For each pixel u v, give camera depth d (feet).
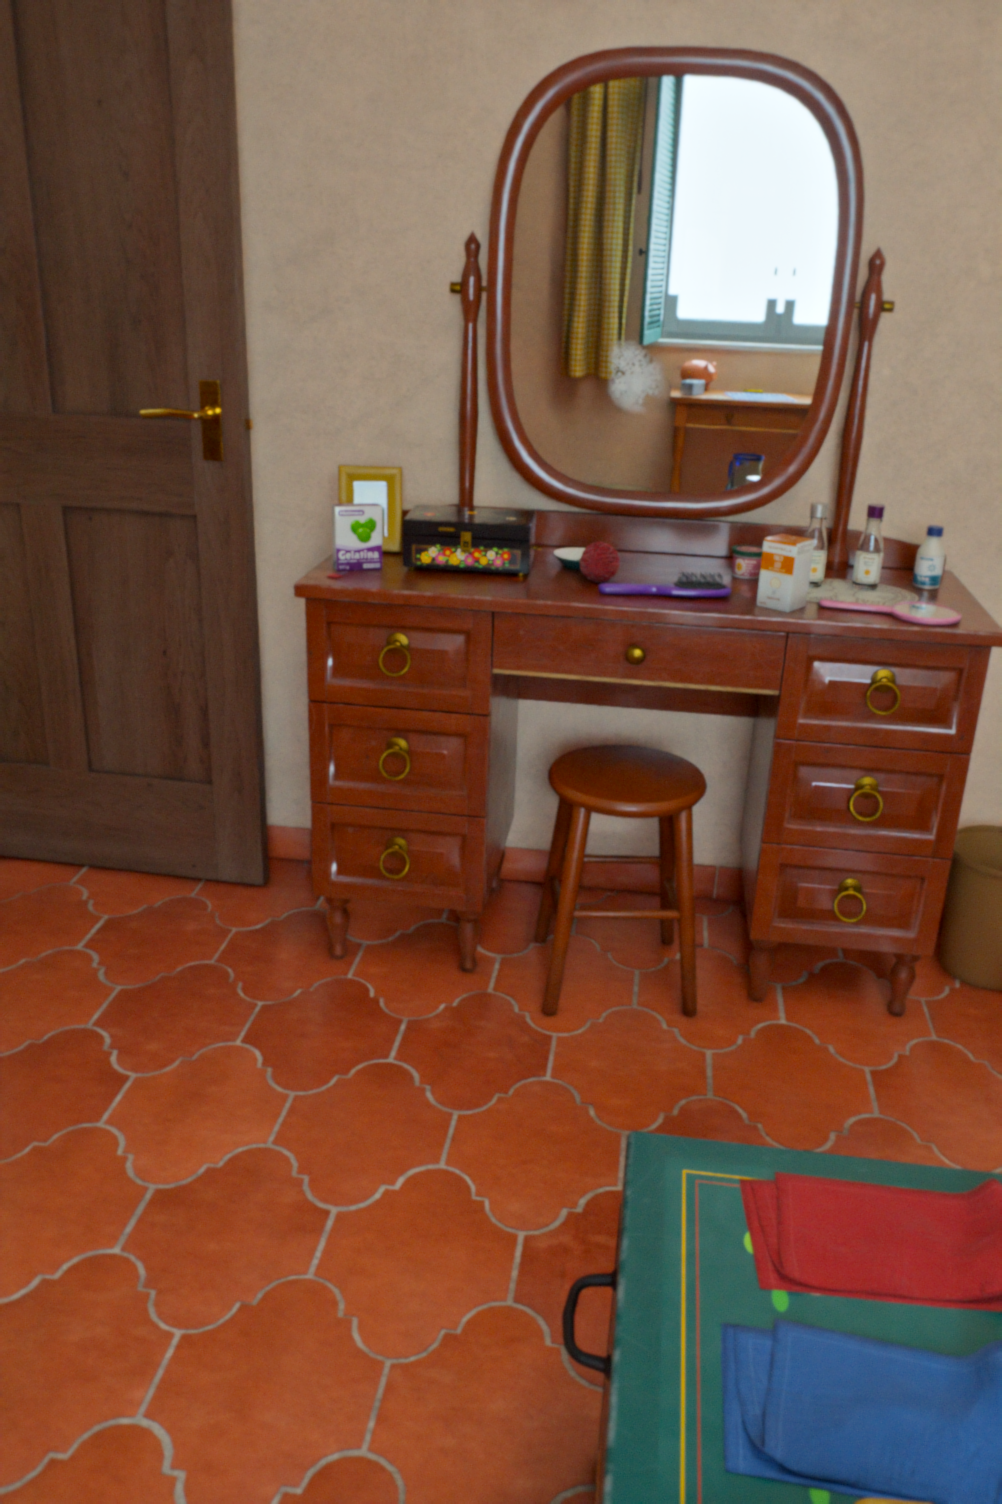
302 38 7.327
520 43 7.189
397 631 7.079
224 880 8.981
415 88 7.348
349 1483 4.644
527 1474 4.706
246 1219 5.889
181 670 8.458
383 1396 5.006
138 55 7.052
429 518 7.260
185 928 8.390
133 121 7.189
